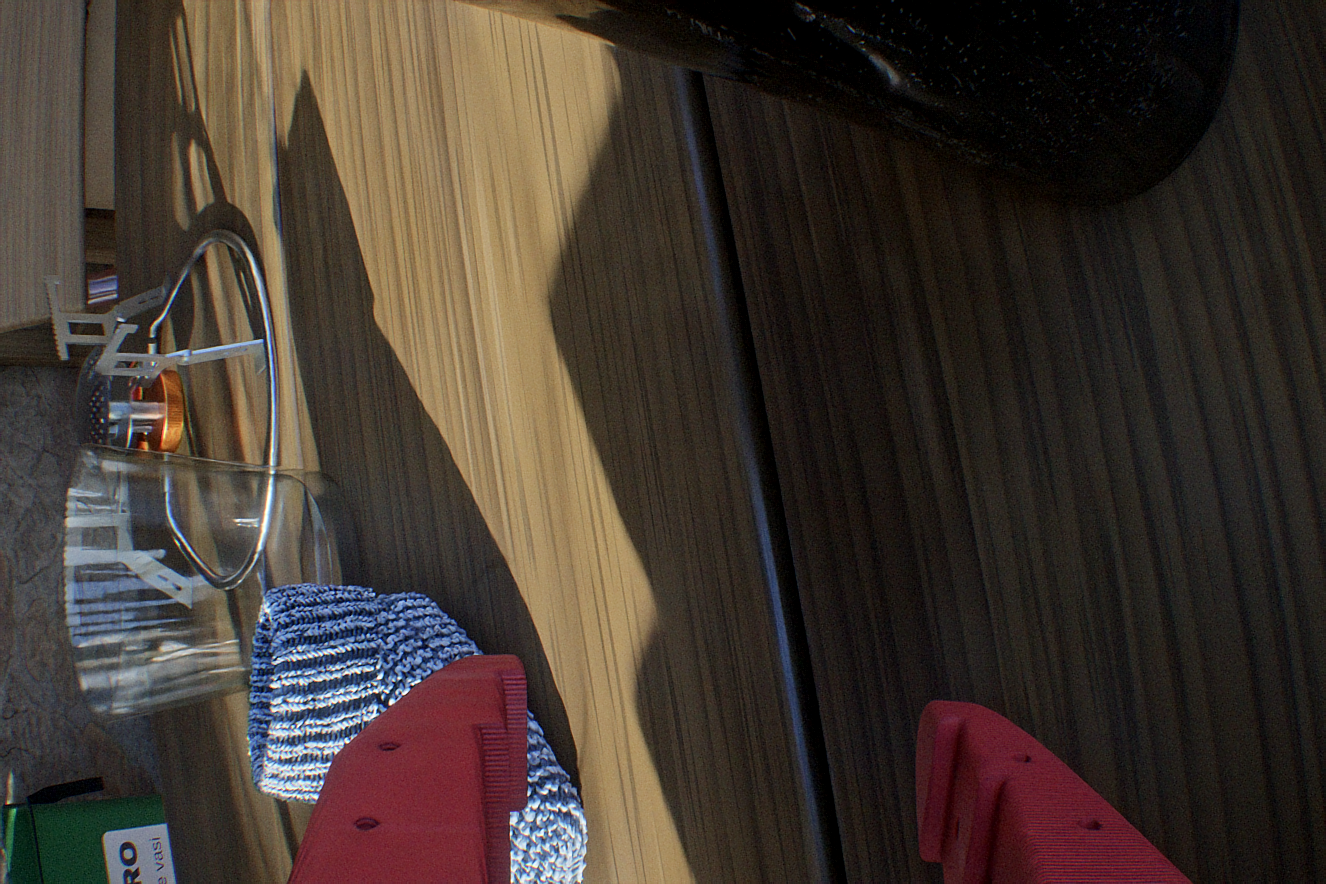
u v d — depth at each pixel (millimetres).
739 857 260
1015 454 211
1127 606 194
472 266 333
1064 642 203
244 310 451
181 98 516
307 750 294
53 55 634
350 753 81
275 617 301
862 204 236
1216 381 182
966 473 219
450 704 90
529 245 314
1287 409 172
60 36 638
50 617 2254
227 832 474
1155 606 190
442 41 347
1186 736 184
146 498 542
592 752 296
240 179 457
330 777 79
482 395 329
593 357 295
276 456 423
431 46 352
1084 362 200
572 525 301
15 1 634
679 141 274
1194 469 185
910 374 228
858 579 237
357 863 68
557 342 306
